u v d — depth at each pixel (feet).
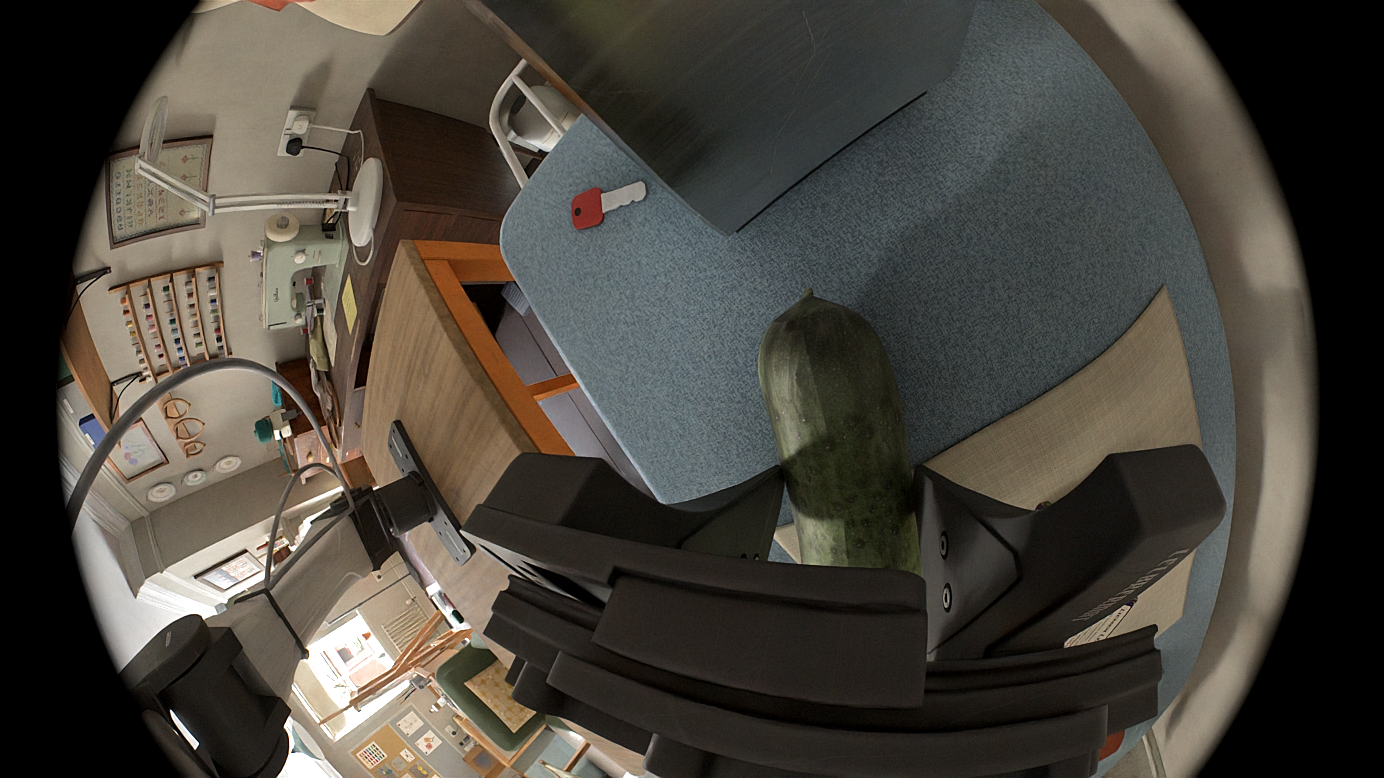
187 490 2.094
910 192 0.395
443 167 2.070
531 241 0.668
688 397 0.614
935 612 0.259
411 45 1.533
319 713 4.734
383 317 1.100
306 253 1.715
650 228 0.563
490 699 3.778
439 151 2.113
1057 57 0.191
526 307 4.361
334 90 1.337
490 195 2.390
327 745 4.070
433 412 1.050
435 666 5.364
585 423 4.532
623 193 0.557
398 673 5.363
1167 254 0.198
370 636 7.925
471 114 2.726
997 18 0.215
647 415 0.656
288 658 0.314
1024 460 0.405
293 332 3.041
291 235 1.469
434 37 1.616
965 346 0.418
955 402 0.442
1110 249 0.266
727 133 0.218
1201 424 0.200
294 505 4.273
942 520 0.273
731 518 0.297
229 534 2.751
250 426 3.182
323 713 4.855
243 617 0.249
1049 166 0.283
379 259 1.748
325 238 1.814
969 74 0.289
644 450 0.679
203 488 2.515
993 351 0.401
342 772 3.756
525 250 0.680
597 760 9.259
